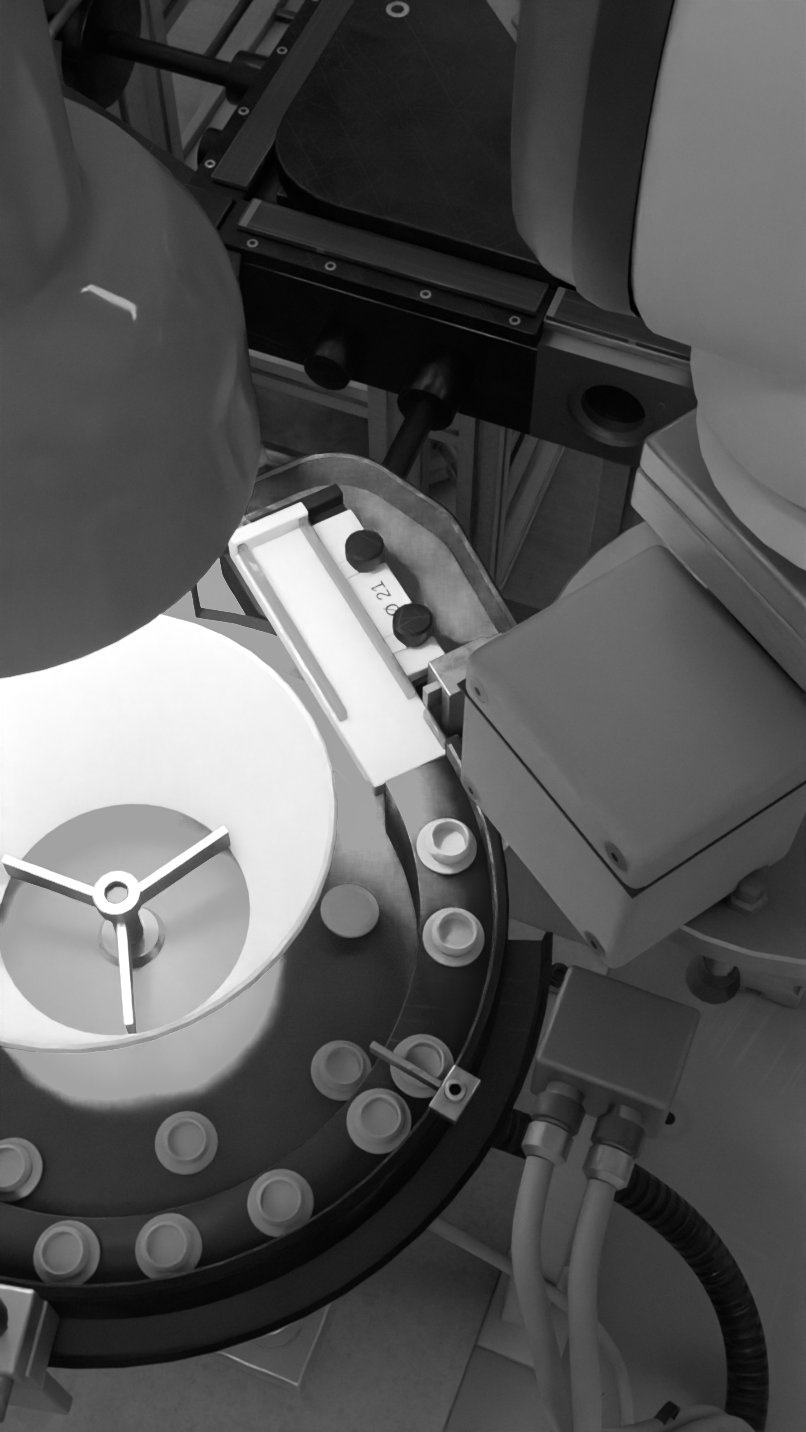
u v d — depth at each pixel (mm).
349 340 1064
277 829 585
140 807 655
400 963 632
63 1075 604
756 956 481
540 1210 488
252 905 605
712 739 430
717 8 268
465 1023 588
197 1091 602
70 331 413
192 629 574
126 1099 600
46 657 459
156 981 615
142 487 429
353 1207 543
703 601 450
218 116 1836
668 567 455
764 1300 820
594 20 281
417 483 1695
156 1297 533
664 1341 811
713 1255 766
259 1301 555
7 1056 608
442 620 698
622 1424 758
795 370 325
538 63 294
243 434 470
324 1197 562
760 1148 856
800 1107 866
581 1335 481
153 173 444
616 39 279
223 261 455
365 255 1039
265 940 562
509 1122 730
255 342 1117
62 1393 563
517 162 317
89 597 446
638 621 447
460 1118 584
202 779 612
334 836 537
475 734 466
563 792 431
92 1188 590
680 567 456
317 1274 559
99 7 1175
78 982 616
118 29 1211
